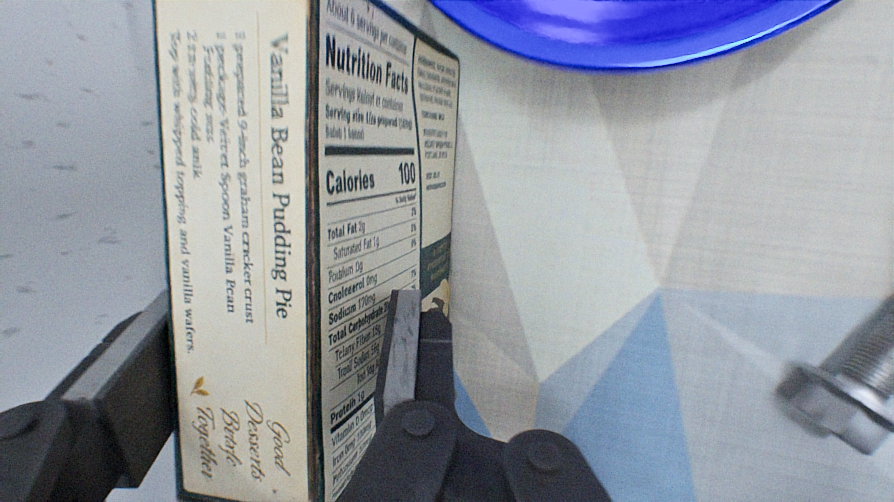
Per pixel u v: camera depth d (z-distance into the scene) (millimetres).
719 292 150
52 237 139
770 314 147
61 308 146
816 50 134
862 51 131
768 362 149
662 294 155
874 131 133
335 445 101
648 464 164
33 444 72
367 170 104
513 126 161
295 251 89
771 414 151
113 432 85
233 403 99
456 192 170
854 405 124
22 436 73
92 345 157
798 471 151
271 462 99
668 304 155
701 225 149
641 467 165
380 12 104
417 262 134
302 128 84
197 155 90
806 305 144
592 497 66
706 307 152
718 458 157
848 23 131
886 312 138
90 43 138
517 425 176
